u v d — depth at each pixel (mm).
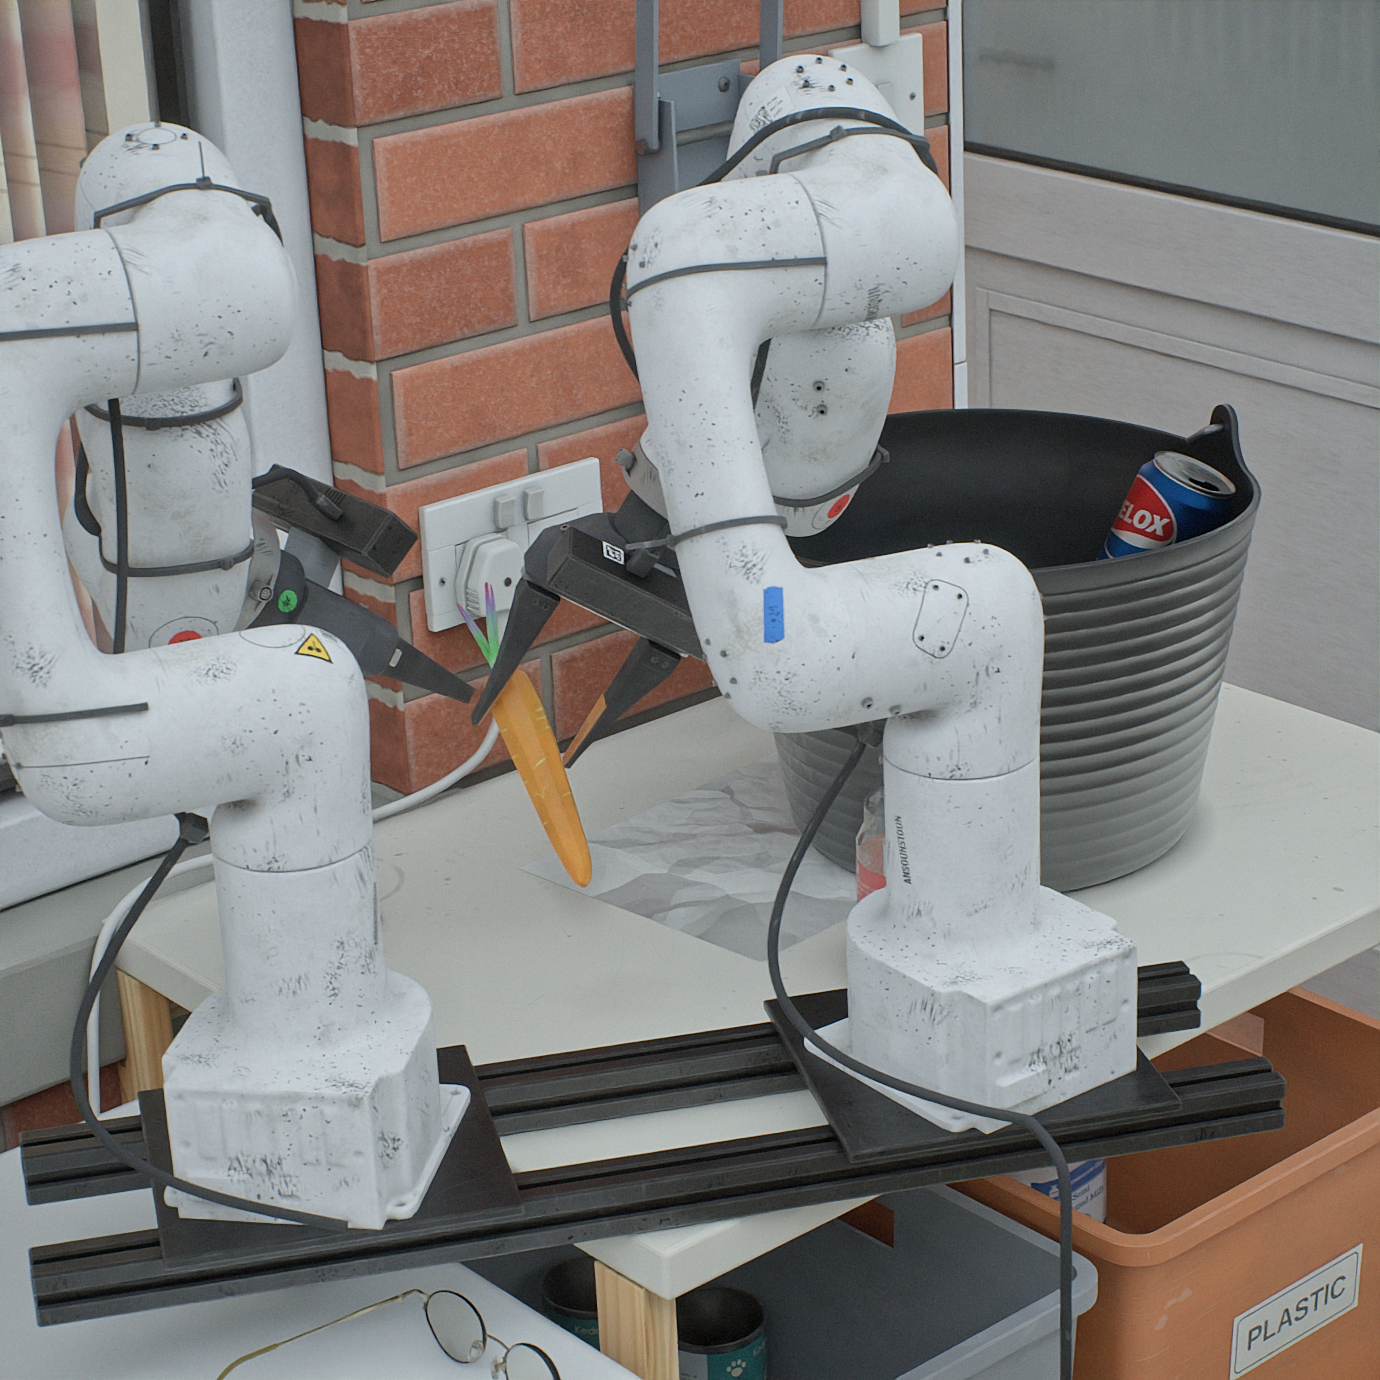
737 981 1891
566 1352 1626
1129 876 2001
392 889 2031
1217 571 1924
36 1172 1676
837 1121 1658
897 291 1622
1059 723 1908
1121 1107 1658
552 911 1991
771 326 1604
